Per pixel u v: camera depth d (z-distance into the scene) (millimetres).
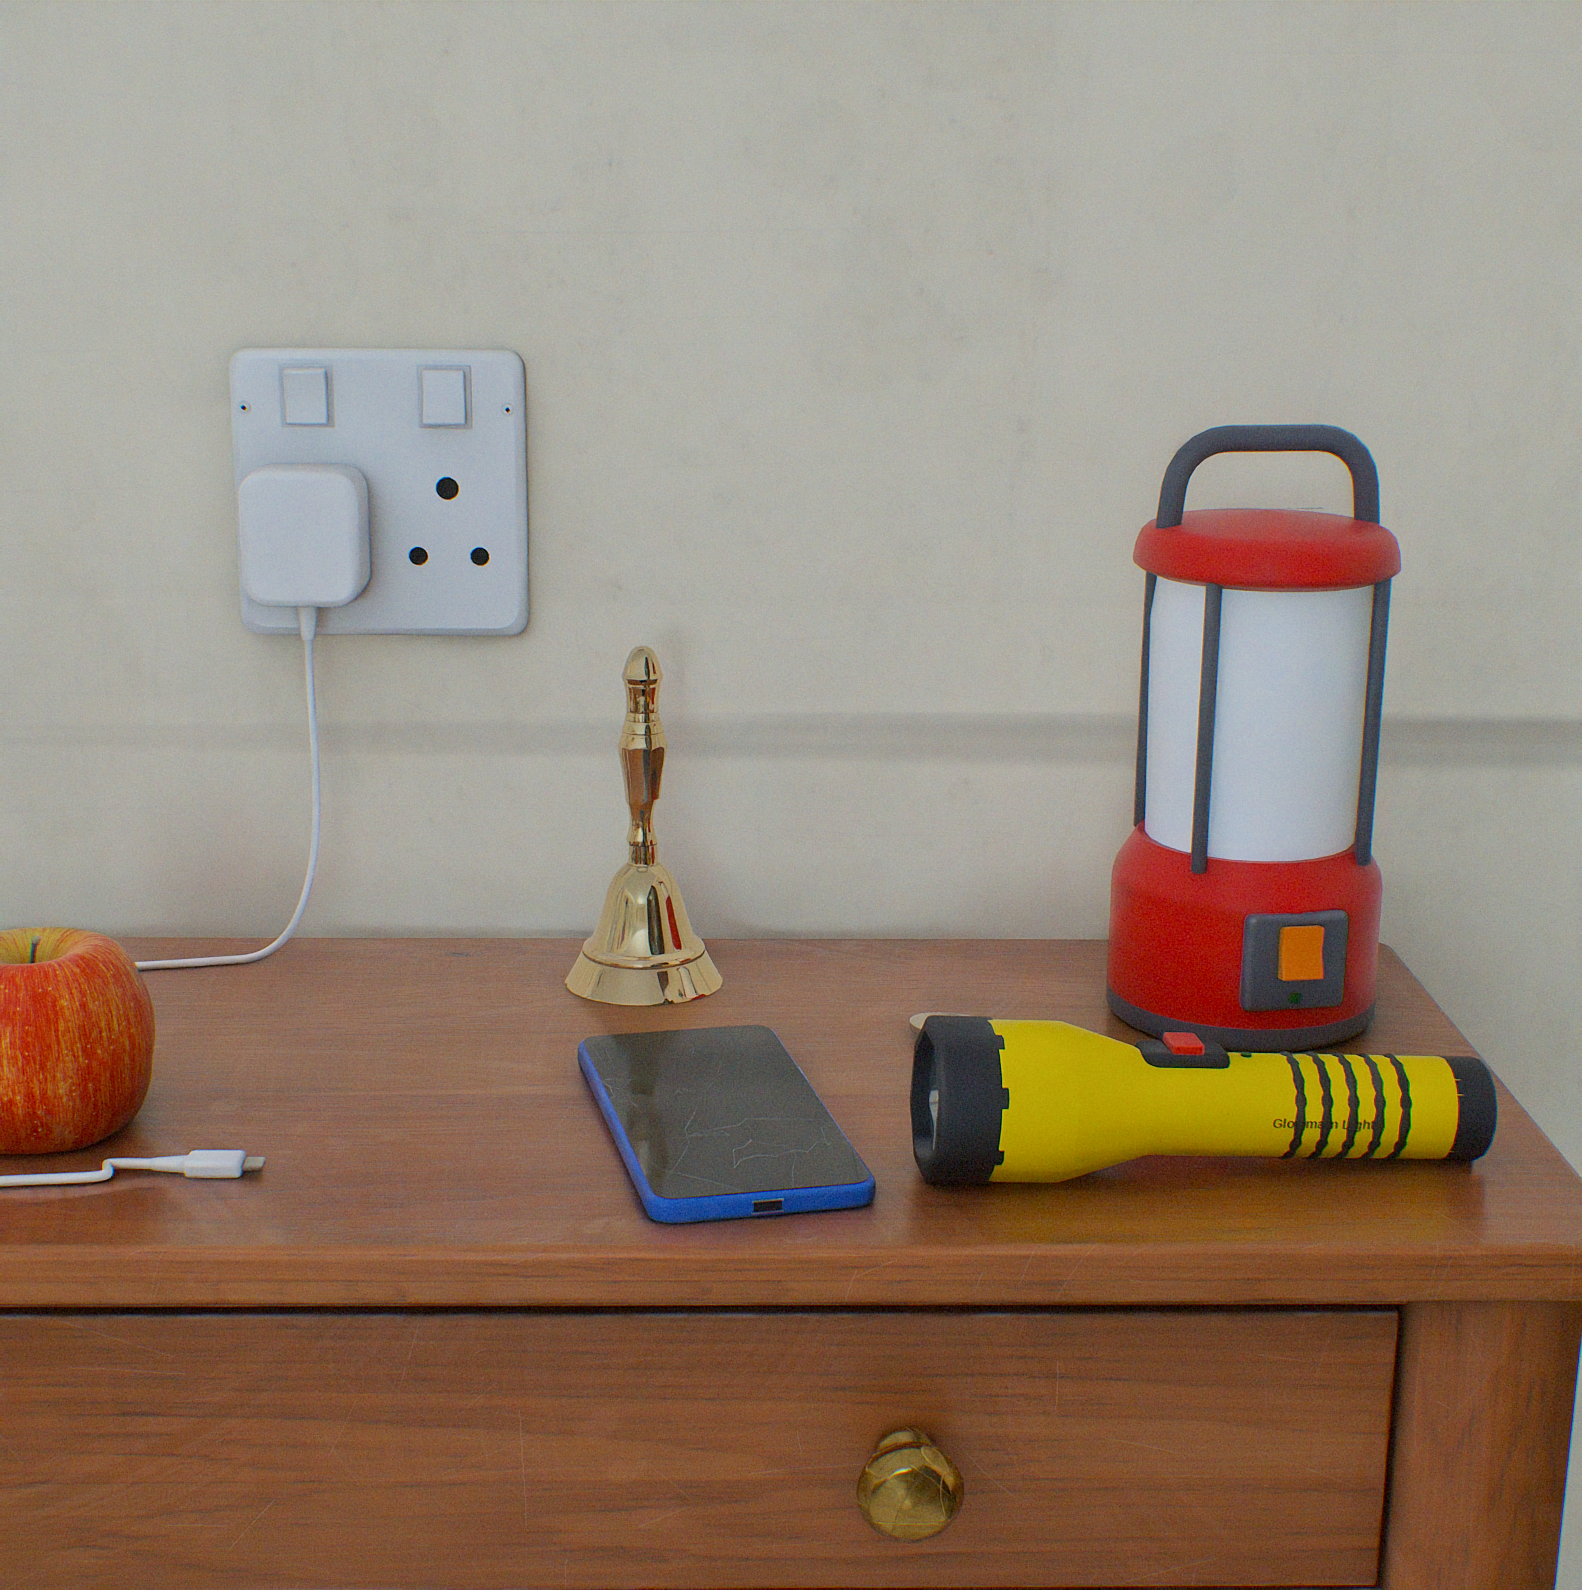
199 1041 955
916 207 1026
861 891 1104
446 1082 916
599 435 1047
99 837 1088
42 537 1052
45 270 1023
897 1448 799
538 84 1009
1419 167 1027
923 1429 825
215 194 1017
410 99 1009
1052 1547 838
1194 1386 824
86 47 1000
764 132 1016
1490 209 1032
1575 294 1043
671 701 1079
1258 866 937
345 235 1023
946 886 1105
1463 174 1028
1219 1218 807
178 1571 832
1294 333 1044
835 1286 785
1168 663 942
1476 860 1108
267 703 1074
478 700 1076
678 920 1013
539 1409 819
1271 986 937
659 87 1010
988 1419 825
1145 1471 832
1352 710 937
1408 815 1102
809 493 1056
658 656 1073
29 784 1081
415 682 1073
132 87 1005
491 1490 827
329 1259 778
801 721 1083
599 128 1014
